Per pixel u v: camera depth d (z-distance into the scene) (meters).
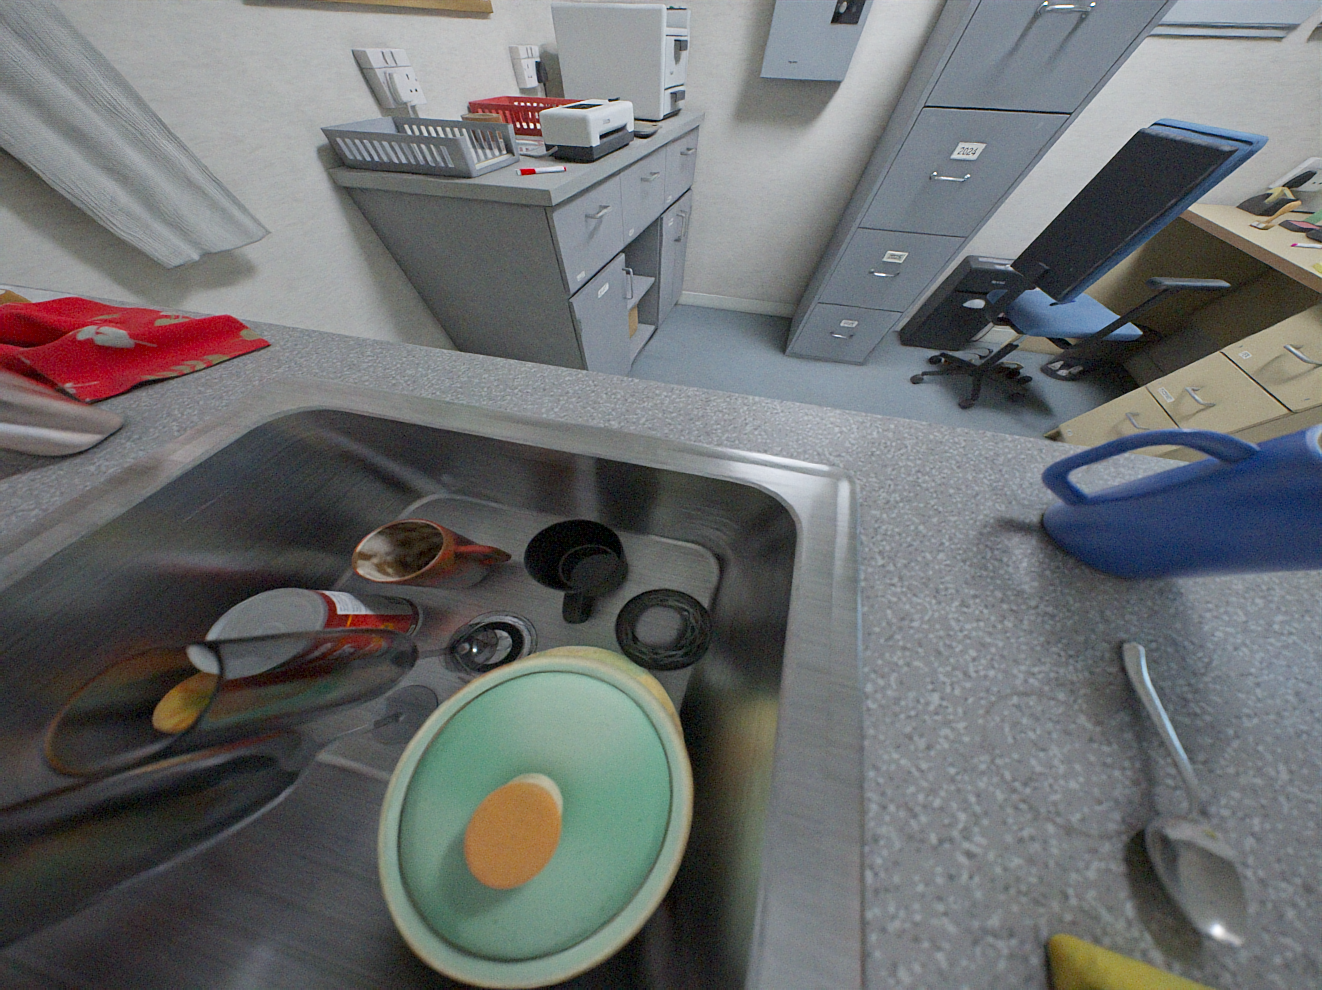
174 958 0.129
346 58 0.681
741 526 0.274
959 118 0.938
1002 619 0.171
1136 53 1.023
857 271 1.358
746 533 0.273
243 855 0.173
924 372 1.635
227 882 0.159
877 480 0.223
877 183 1.100
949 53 0.846
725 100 1.297
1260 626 0.171
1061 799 0.130
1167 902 0.115
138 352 0.276
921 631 0.166
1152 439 0.150
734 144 1.407
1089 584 0.183
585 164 0.775
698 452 0.231
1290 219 1.155
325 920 0.153
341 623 0.233
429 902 0.134
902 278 1.346
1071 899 0.115
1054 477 0.187
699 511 0.282
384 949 0.147
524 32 1.027
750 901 0.117
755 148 1.404
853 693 0.147
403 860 0.143
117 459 0.222
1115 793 0.132
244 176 0.608
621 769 0.155
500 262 0.832
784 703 0.147
